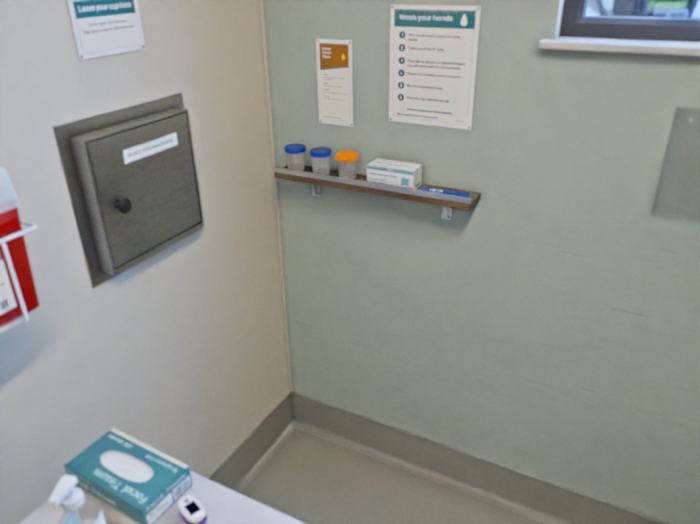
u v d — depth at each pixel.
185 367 1.717
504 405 1.866
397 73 1.577
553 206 1.528
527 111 1.461
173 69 1.443
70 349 1.338
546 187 1.517
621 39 1.343
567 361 1.695
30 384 1.263
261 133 1.815
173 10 1.405
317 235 1.942
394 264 1.843
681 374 1.551
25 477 1.300
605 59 1.333
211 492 1.108
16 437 1.259
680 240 1.416
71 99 1.212
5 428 1.231
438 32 1.481
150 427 1.634
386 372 2.048
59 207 1.238
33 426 1.291
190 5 1.450
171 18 1.405
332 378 2.189
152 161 1.383
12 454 1.258
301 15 1.644
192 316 1.698
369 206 1.798
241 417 2.045
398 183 1.627
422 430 2.080
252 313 1.974
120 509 1.059
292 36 1.684
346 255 1.919
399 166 1.632
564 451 1.829
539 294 1.650
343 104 1.692
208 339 1.788
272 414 2.231
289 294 2.115
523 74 1.430
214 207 1.687
